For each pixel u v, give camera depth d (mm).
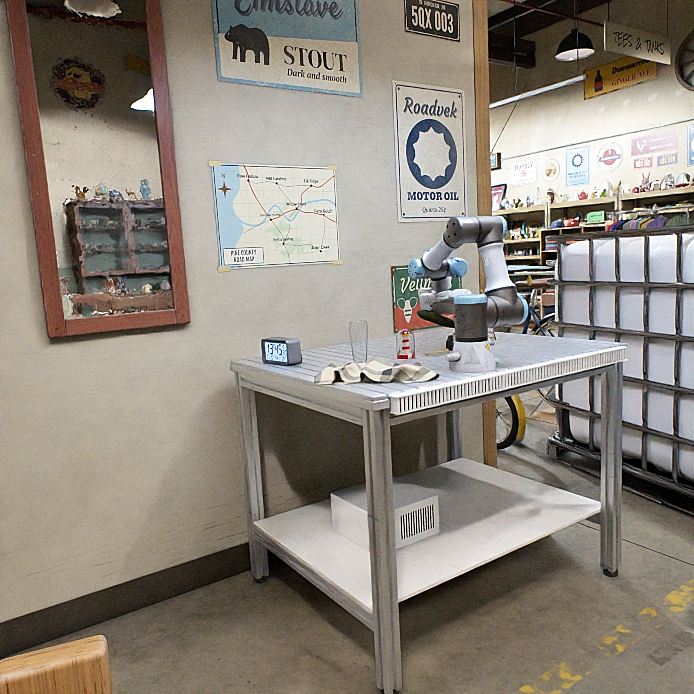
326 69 2312
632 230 2643
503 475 2486
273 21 2177
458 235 1719
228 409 2218
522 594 2053
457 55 2665
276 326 2295
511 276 6662
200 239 2103
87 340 1930
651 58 6319
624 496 2795
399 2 2472
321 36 2288
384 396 1476
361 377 1624
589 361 1867
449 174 2698
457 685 1640
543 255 8486
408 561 1834
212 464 2202
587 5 9384
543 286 4135
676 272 2478
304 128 2286
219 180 2120
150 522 2095
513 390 1747
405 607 2016
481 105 2764
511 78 10917
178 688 1691
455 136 2697
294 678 1704
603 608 1948
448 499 2276
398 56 2493
